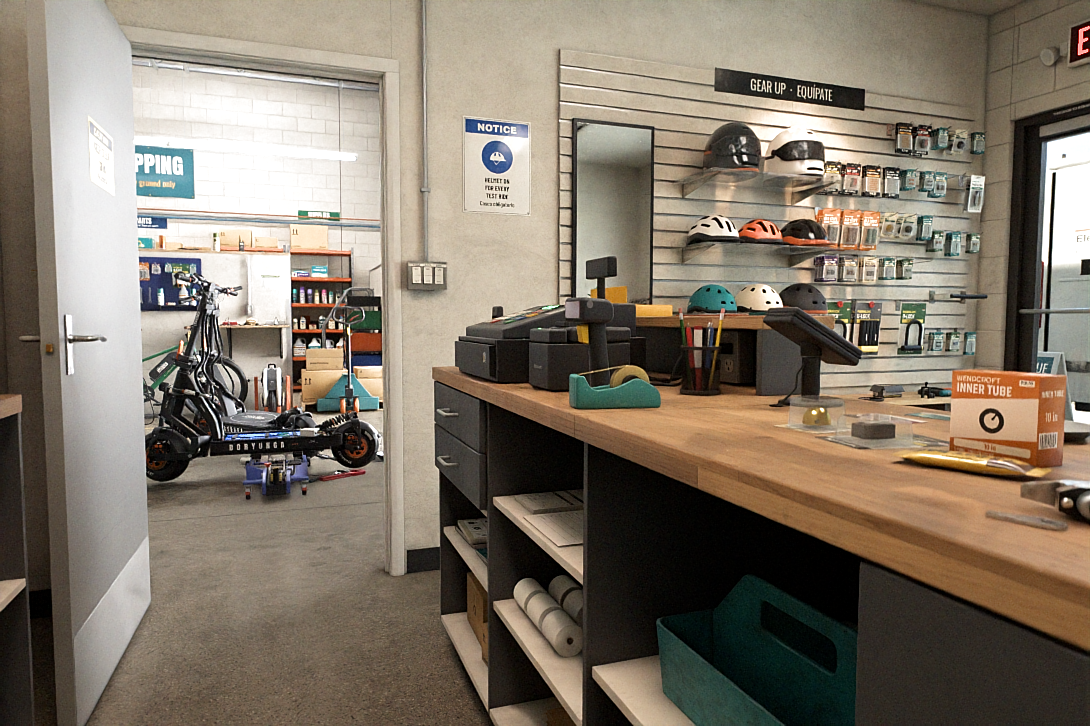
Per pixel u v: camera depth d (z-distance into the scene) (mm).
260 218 10384
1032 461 720
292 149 9335
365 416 7795
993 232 3911
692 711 998
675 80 3259
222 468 5067
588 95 3108
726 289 3154
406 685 2069
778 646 971
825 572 1321
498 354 1642
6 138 2413
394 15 2825
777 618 1142
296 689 2045
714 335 1682
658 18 3223
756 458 771
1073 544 477
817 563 1313
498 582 1736
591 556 1152
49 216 1690
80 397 1865
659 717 1016
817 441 880
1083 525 521
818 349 1247
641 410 1179
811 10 3506
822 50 3544
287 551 3260
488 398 1624
